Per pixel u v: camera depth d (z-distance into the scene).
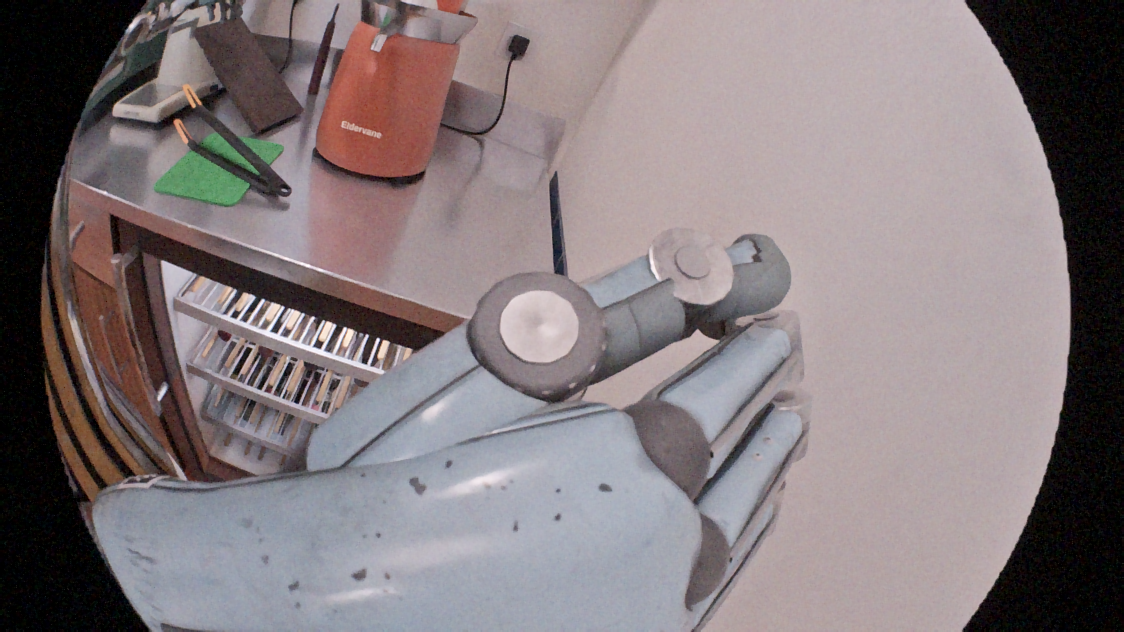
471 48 0.813
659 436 0.061
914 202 0.156
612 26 0.792
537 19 0.780
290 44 0.732
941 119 0.137
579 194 0.739
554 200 0.890
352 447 0.057
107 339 0.444
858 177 0.195
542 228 0.699
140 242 0.394
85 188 0.296
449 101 0.872
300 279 0.428
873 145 0.186
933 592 0.087
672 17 0.555
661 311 0.081
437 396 0.062
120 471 0.187
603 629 0.053
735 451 0.090
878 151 0.182
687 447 0.061
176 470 0.315
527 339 0.072
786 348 0.096
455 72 0.844
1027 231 0.086
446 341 0.072
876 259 0.176
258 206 0.449
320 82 0.764
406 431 0.058
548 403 0.071
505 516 0.050
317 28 0.737
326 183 0.545
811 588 0.148
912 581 0.101
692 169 0.385
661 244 0.088
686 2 0.515
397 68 0.504
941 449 0.116
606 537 0.051
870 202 0.185
